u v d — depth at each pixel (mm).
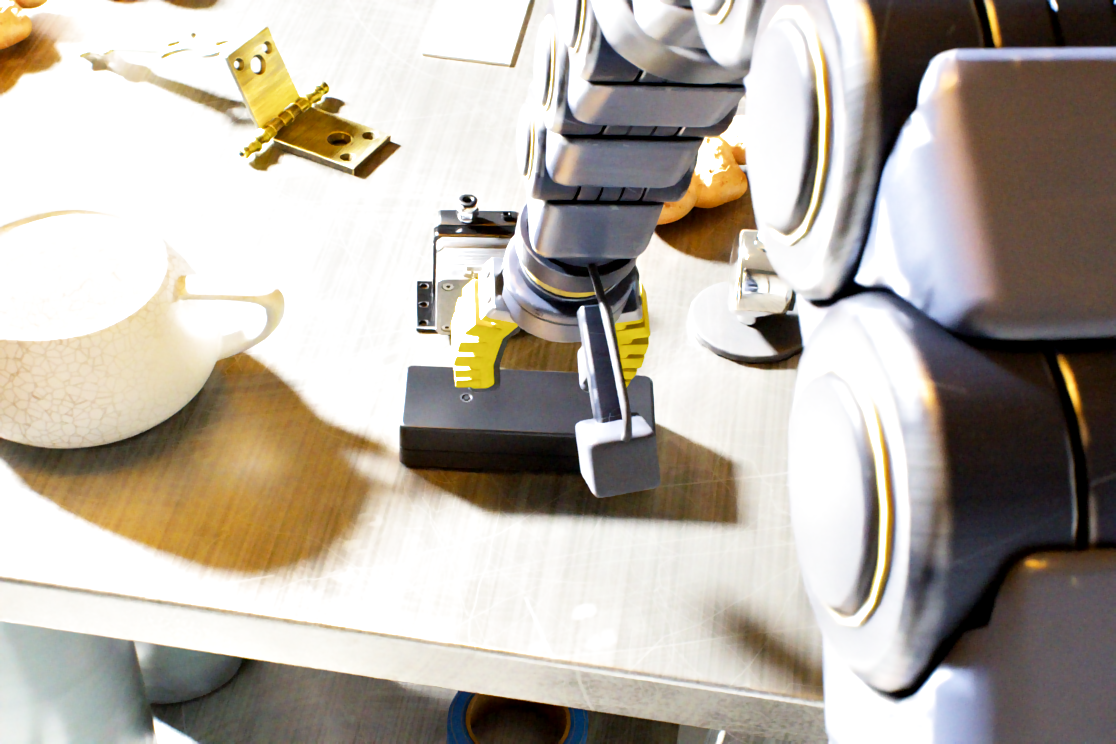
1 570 692
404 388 743
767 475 758
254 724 1288
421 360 800
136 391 710
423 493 737
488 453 738
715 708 683
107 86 953
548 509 735
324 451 753
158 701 1290
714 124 466
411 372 750
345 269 847
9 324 785
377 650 688
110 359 697
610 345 545
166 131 925
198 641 705
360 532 719
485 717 1304
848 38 195
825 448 194
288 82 929
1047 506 174
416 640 680
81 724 1030
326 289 834
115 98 945
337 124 929
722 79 387
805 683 674
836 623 204
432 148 927
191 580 694
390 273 846
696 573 713
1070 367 180
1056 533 175
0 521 712
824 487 194
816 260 209
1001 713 175
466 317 633
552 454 738
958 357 180
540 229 543
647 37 364
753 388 799
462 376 670
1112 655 175
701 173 876
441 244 799
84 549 703
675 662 678
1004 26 196
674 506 740
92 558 700
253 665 1328
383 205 887
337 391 782
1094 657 174
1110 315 181
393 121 944
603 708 697
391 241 865
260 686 1314
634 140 477
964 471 173
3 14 952
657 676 673
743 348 811
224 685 1312
